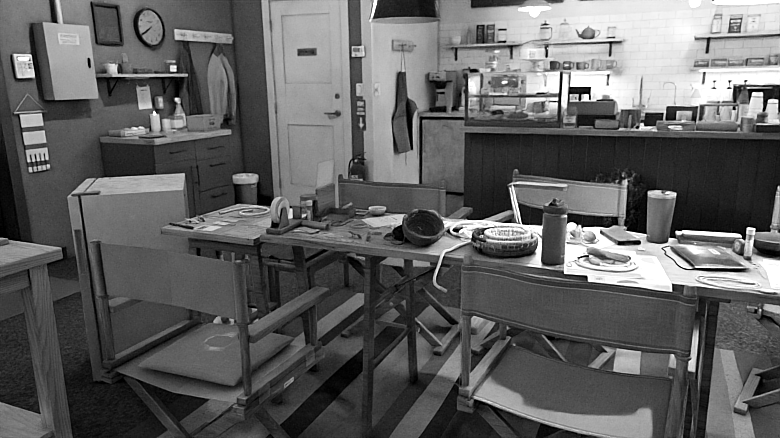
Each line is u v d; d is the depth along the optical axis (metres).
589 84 6.421
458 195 6.697
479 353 2.893
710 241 1.981
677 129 4.143
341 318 3.346
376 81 5.597
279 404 2.480
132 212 2.558
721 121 4.179
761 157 4.046
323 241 2.109
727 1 1.879
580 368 1.873
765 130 3.937
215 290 1.628
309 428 2.310
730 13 5.769
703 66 5.834
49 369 1.980
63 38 4.242
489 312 1.604
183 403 2.503
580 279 1.752
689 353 1.373
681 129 4.133
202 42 5.640
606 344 1.464
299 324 3.274
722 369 2.733
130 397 2.560
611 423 1.570
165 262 1.700
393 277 4.012
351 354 2.913
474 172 4.897
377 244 2.063
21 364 2.877
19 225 4.164
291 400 2.510
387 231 2.232
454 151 6.573
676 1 5.928
